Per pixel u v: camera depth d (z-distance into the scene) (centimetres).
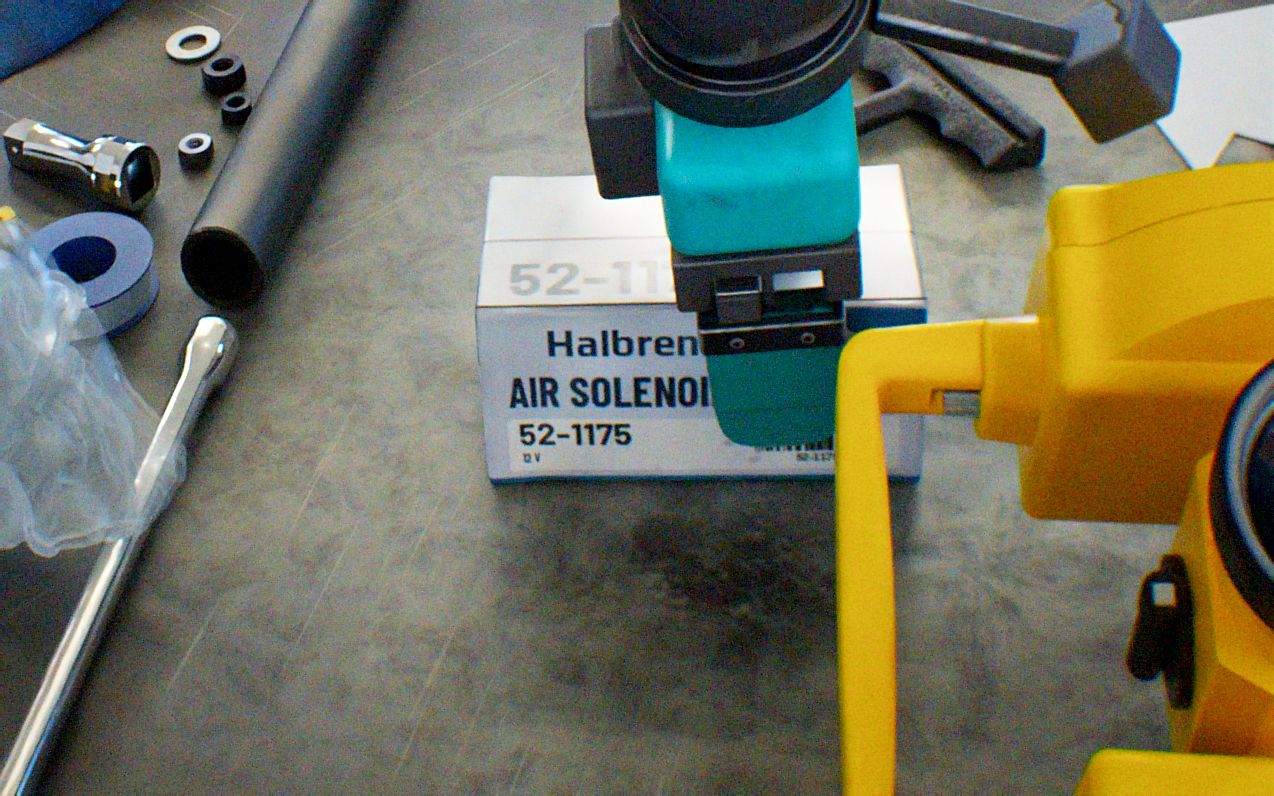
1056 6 82.9
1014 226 71.7
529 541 62.1
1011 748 53.9
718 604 59.1
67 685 58.1
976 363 49.1
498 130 80.4
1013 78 79.1
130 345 72.1
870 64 79.5
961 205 73.0
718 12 51.5
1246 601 40.5
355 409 67.9
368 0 84.4
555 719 56.5
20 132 81.8
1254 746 44.4
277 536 63.5
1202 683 44.2
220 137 82.3
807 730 55.2
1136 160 74.0
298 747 56.7
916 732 54.7
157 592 62.2
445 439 66.2
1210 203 45.5
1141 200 46.7
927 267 70.4
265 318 72.5
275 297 73.4
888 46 79.6
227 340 69.4
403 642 59.4
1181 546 46.5
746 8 51.5
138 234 74.8
